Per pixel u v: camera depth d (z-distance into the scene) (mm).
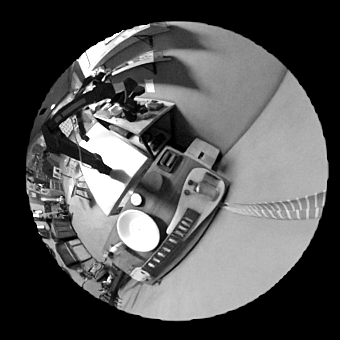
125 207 365
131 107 268
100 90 106
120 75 399
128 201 375
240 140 545
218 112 502
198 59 186
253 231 120
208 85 347
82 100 80
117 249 224
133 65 208
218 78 265
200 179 370
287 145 96
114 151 453
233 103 366
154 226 301
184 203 339
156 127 1151
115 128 1046
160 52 150
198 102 516
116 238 302
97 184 384
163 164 417
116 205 376
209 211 326
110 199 361
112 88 131
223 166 710
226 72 199
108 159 436
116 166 420
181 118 771
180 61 233
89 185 380
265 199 141
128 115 482
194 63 224
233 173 444
